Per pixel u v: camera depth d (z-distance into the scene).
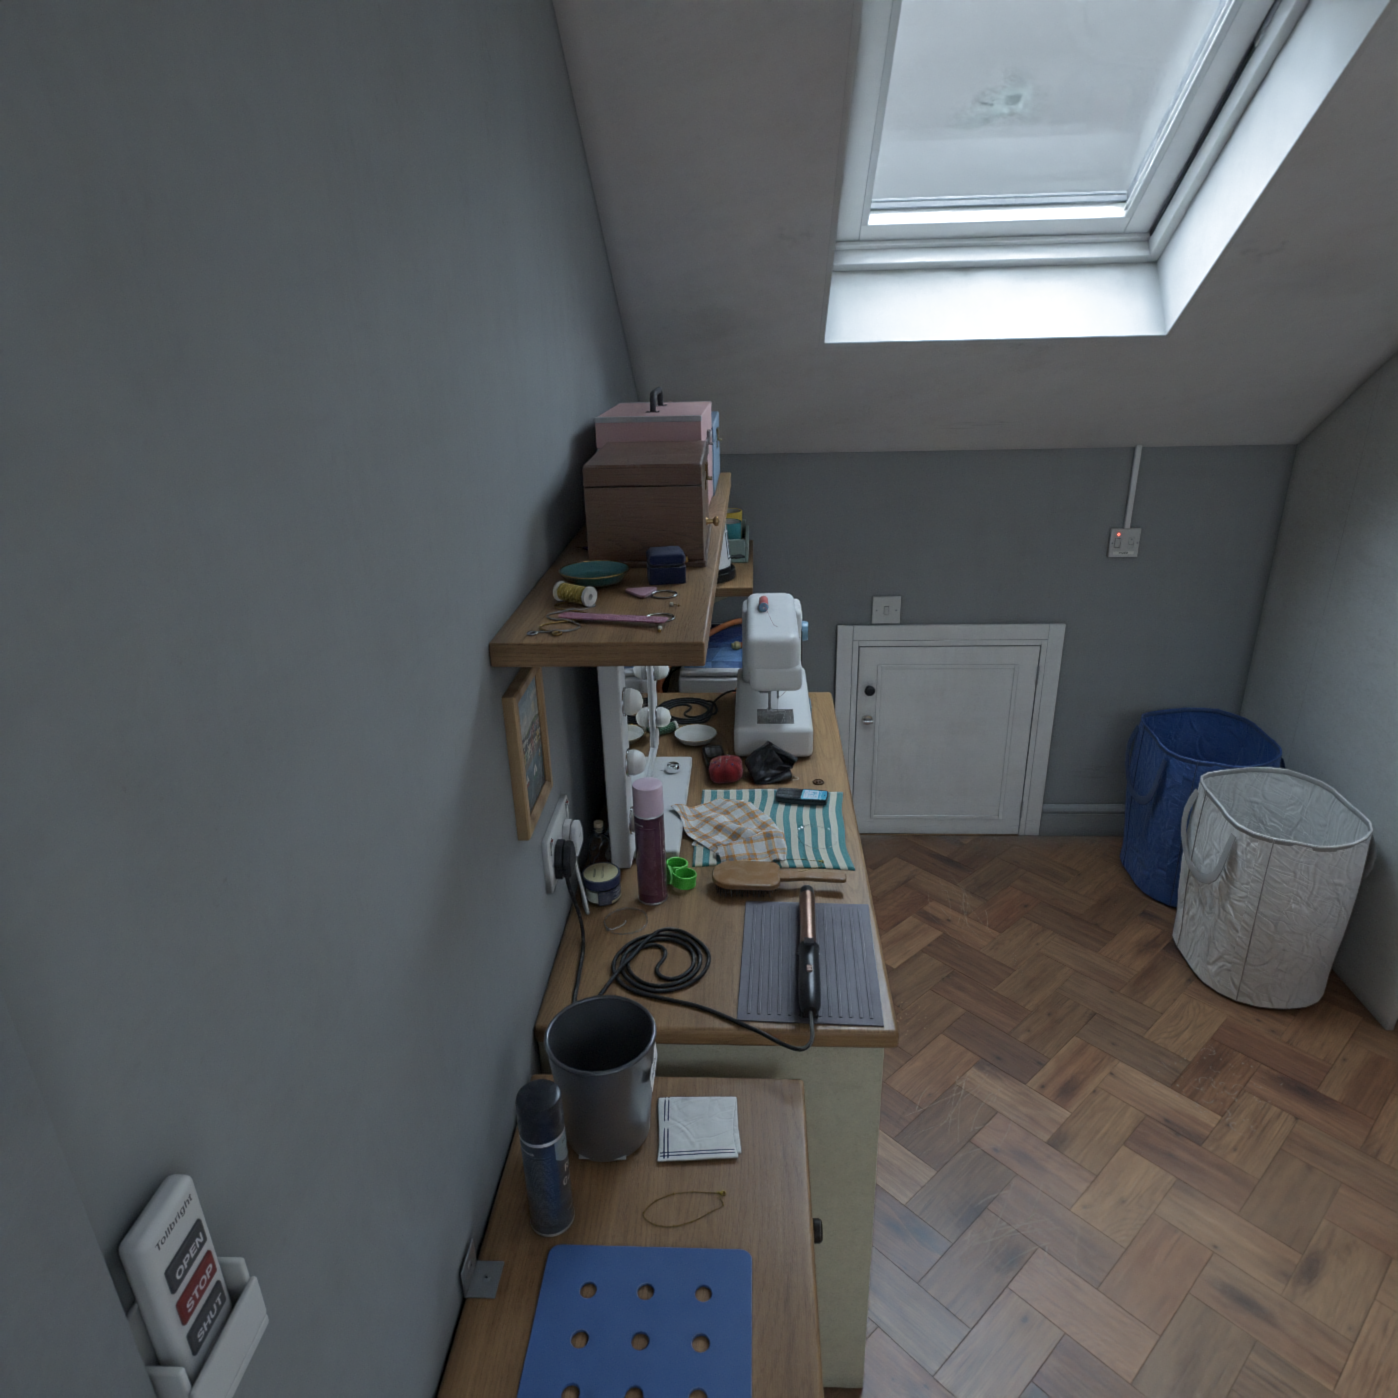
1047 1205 1.860
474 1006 1.019
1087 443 2.655
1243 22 1.718
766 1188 1.082
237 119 0.559
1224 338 2.196
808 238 1.900
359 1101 0.725
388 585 0.784
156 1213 0.456
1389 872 2.268
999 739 3.023
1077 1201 1.867
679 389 2.418
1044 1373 1.570
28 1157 0.379
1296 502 2.651
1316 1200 1.859
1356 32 1.496
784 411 2.512
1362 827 2.274
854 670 2.955
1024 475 2.716
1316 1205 1.849
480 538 1.046
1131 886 2.866
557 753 1.445
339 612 0.692
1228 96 1.849
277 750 0.602
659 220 1.857
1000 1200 1.873
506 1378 0.896
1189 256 2.067
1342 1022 2.311
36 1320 0.383
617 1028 1.178
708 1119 1.168
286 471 0.615
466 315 0.998
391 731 0.789
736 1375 0.890
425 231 0.875
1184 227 2.091
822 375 2.353
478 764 1.035
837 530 2.802
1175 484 2.706
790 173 1.742
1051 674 2.930
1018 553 2.803
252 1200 0.572
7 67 0.388
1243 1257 1.752
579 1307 0.954
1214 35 1.763
